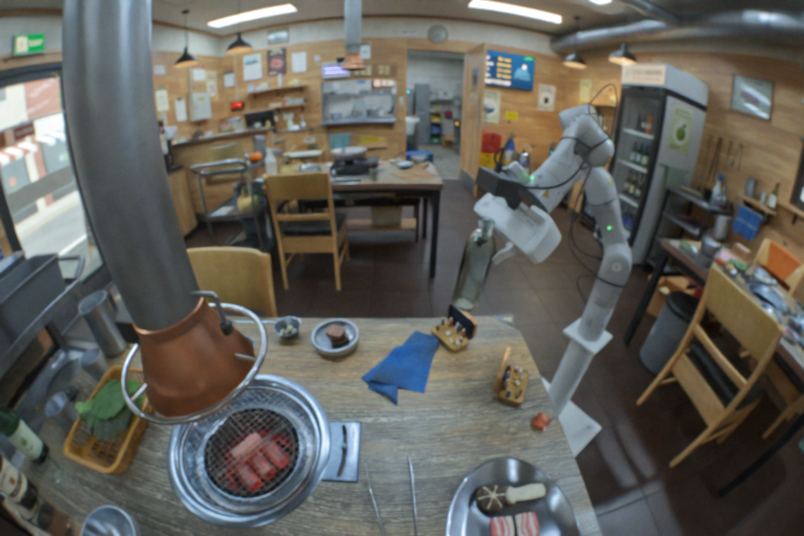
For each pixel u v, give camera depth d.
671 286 1.946
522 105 4.312
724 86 1.431
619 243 0.805
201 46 3.060
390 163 2.471
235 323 0.760
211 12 2.377
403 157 4.731
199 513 0.338
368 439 0.506
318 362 0.662
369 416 0.549
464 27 3.671
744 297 0.666
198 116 3.291
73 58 0.121
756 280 0.977
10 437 0.217
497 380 0.553
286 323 0.751
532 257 0.477
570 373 1.004
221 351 0.338
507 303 2.066
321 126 4.407
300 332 0.745
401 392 0.600
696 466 0.886
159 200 0.244
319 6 2.971
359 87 7.926
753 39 0.835
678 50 1.814
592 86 3.462
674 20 1.418
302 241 2.058
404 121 4.422
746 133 1.349
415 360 0.670
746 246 1.531
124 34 0.145
